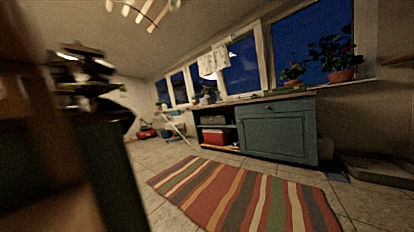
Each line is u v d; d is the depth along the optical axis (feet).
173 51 5.888
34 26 3.590
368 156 2.935
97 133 0.926
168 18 3.821
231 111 5.226
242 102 3.389
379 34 2.544
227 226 1.689
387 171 2.362
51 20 3.447
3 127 0.614
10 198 0.622
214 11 3.737
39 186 0.696
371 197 1.927
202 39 5.146
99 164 0.923
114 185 0.992
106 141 0.969
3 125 0.614
